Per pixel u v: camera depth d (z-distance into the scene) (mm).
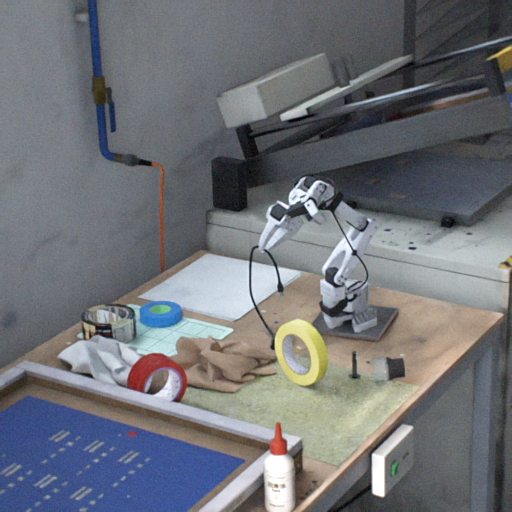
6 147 2918
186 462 2173
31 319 3094
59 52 3015
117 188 3290
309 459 2238
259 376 2519
